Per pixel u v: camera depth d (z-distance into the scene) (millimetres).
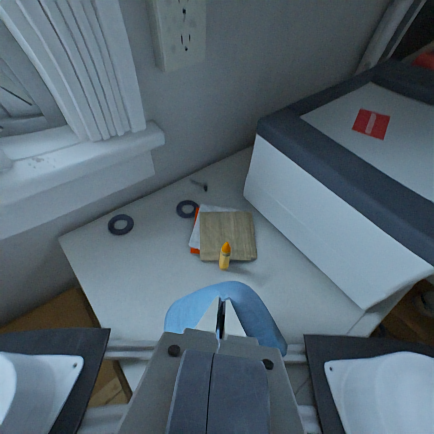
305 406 326
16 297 537
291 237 475
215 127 562
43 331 347
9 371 263
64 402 309
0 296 513
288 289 433
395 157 396
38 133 398
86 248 449
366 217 329
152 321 387
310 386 355
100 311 390
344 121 445
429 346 376
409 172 378
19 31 298
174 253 456
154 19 335
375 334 1010
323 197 369
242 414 86
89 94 343
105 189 464
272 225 508
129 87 363
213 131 567
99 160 385
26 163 360
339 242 386
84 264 431
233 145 647
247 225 485
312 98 442
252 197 514
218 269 444
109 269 430
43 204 409
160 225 488
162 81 414
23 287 528
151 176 539
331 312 416
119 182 474
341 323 407
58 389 312
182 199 529
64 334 346
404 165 386
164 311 397
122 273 427
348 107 472
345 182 330
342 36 639
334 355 355
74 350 336
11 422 256
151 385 105
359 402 293
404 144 417
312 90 709
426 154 404
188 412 86
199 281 429
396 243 314
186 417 85
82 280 416
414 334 1023
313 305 420
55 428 301
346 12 595
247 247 459
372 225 327
